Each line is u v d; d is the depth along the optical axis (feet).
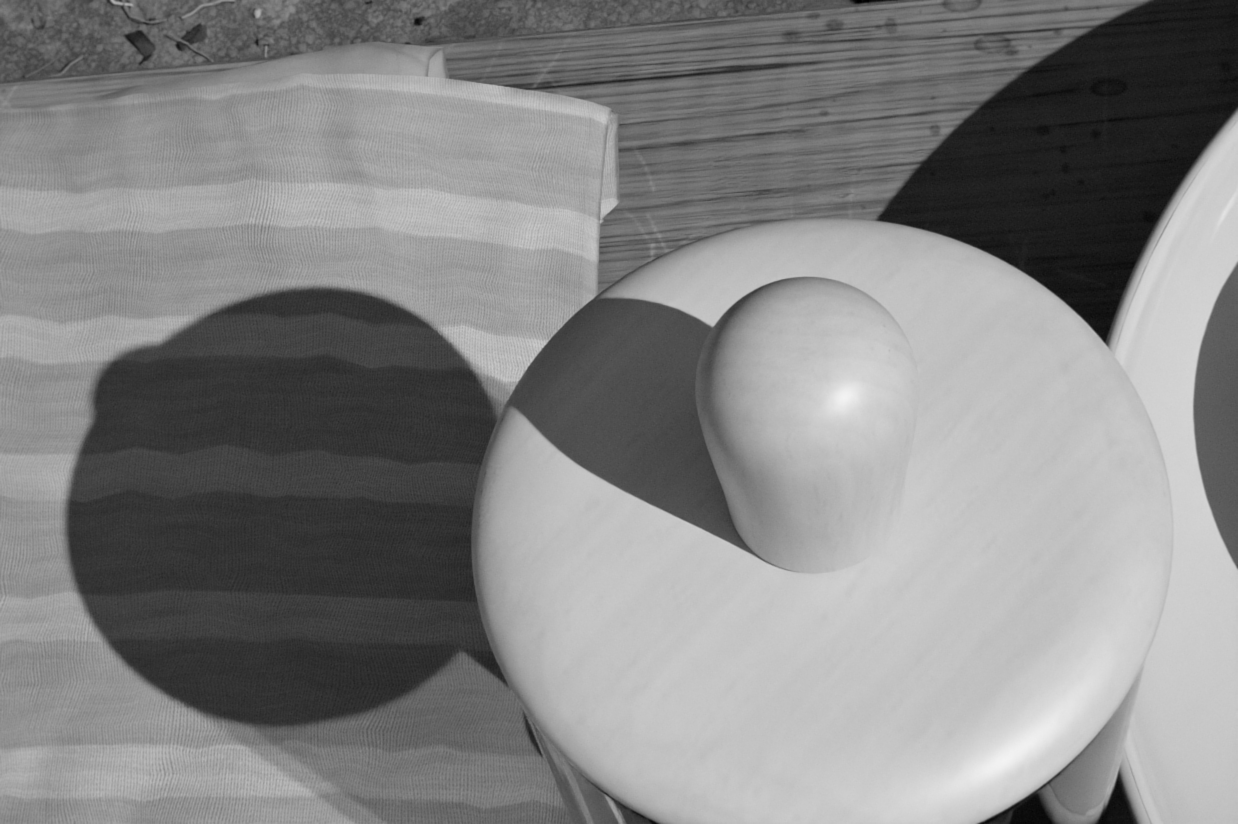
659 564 0.973
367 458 1.459
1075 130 1.607
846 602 0.959
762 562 0.969
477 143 1.546
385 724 1.386
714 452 0.908
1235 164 1.368
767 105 1.639
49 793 1.373
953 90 1.629
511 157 1.549
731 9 4.843
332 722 1.385
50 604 1.417
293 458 1.452
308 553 1.427
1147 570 0.960
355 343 1.489
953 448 0.983
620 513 0.985
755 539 0.955
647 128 1.640
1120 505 0.967
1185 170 1.585
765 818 0.932
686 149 1.630
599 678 0.956
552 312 1.524
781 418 0.875
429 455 1.465
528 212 1.545
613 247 1.603
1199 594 1.320
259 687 1.390
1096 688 0.942
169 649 1.398
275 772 1.371
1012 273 1.024
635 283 1.036
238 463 1.447
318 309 1.494
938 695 0.938
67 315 1.500
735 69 1.654
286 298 1.495
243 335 1.484
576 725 0.955
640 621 0.964
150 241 1.518
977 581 0.957
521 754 1.390
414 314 1.504
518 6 4.897
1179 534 1.325
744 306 0.896
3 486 1.451
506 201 1.543
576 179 1.555
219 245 1.512
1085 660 0.943
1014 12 1.651
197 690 1.387
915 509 0.973
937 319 1.009
